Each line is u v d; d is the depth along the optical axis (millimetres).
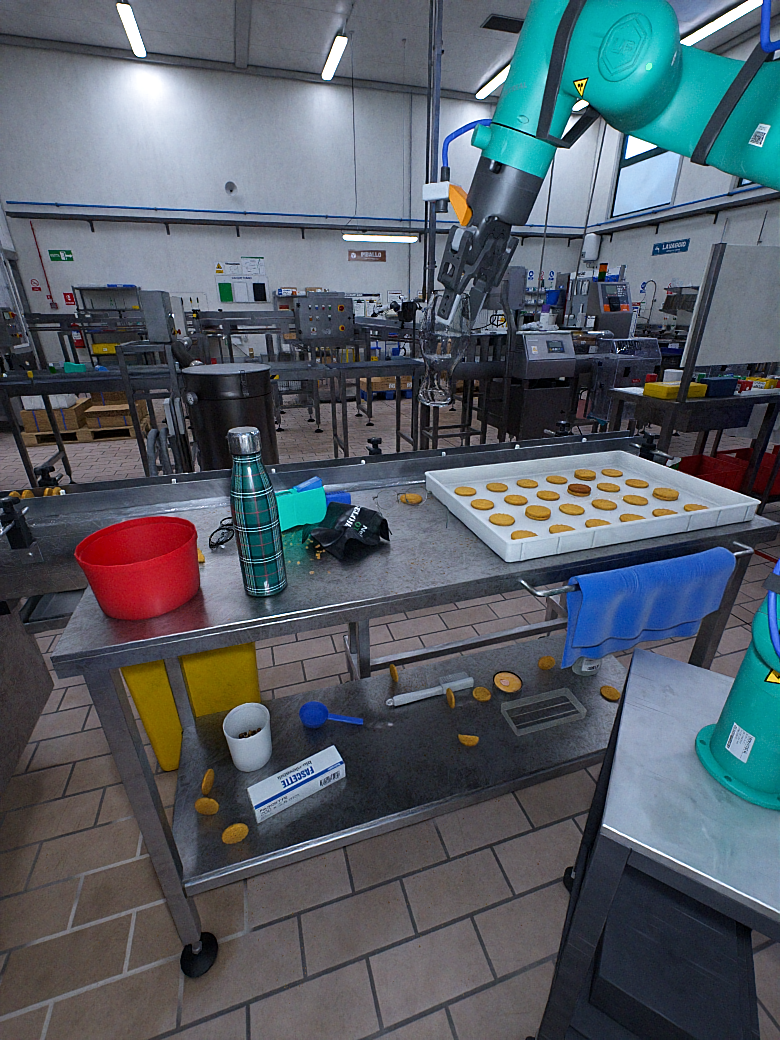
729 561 865
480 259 532
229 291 8770
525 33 428
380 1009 949
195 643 671
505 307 3627
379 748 1169
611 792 595
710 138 444
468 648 1636
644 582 820
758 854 526
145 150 7648
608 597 795
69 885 1159
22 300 7885
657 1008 717
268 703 1306
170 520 785
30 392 2973
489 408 4270
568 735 1200
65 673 630
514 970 1003
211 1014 944
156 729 1355
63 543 1021
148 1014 945
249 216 8425
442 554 861
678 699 735
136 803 783
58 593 1230
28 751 1513
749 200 6840
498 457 1328
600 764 1452
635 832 549
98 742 1542
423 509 1054
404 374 3619
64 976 1000
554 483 1183
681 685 762
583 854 1024
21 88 6959
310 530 874
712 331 2119
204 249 8423
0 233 7246
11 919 1095
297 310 4842
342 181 8632
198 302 8712
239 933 1066
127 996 970
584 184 9950
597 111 445
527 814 1311
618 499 1085
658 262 8685
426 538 921
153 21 6394
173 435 2529
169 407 2404
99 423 5070
